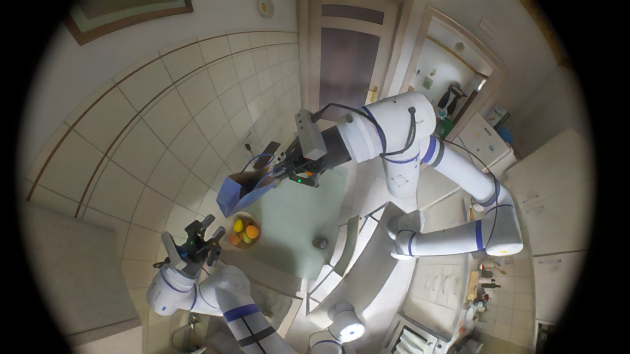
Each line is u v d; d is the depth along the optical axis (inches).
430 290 19.09
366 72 33.57
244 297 7.13
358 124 7.01
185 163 13.38
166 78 5.01
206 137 16.32
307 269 23.42
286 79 33.48
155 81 3.87
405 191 9.57
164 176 9.79
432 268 25.59
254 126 28.99
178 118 9.70
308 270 23.29
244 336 3.31
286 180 34.59
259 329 4.38
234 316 4.73
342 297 22.99
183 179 13.51
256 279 18.69
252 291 16.03
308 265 23.91
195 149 14.75
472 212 16.88
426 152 9.75
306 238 27.16
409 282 35.04
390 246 29.45
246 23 8.99
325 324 18.04
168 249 4.50
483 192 4.62
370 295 22.09
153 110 5.47
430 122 5.04
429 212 44.11
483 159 12.57
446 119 74.19
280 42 20.35
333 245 36.24
